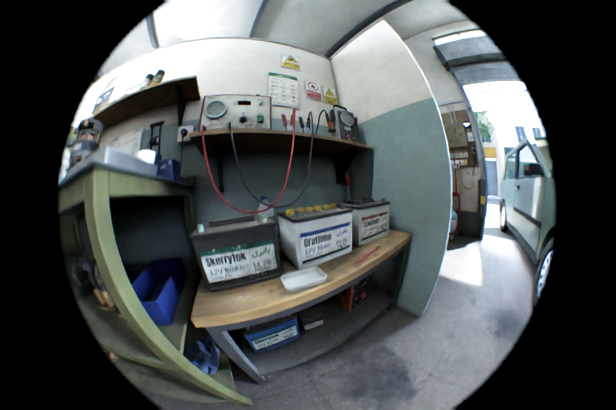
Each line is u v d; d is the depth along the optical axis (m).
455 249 1.087
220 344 0.219
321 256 0.468
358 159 0.913
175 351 0.092
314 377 0.321
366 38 0.478
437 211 0.494
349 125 0.720
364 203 0.651
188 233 0.510
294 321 0.482
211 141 0.436
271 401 0.173
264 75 0.644
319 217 0.448
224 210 0.644
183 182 0.426
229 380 0.190
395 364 0.289
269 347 0.420
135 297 0.076
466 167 1.156
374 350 0.419
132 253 0.349
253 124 0.473
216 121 0.402
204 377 0.102
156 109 0.355
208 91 0.504
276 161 0.756
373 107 0.702
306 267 0.436
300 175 0.832
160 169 0.300
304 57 0.752
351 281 0.418
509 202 0.562
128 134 0.272
